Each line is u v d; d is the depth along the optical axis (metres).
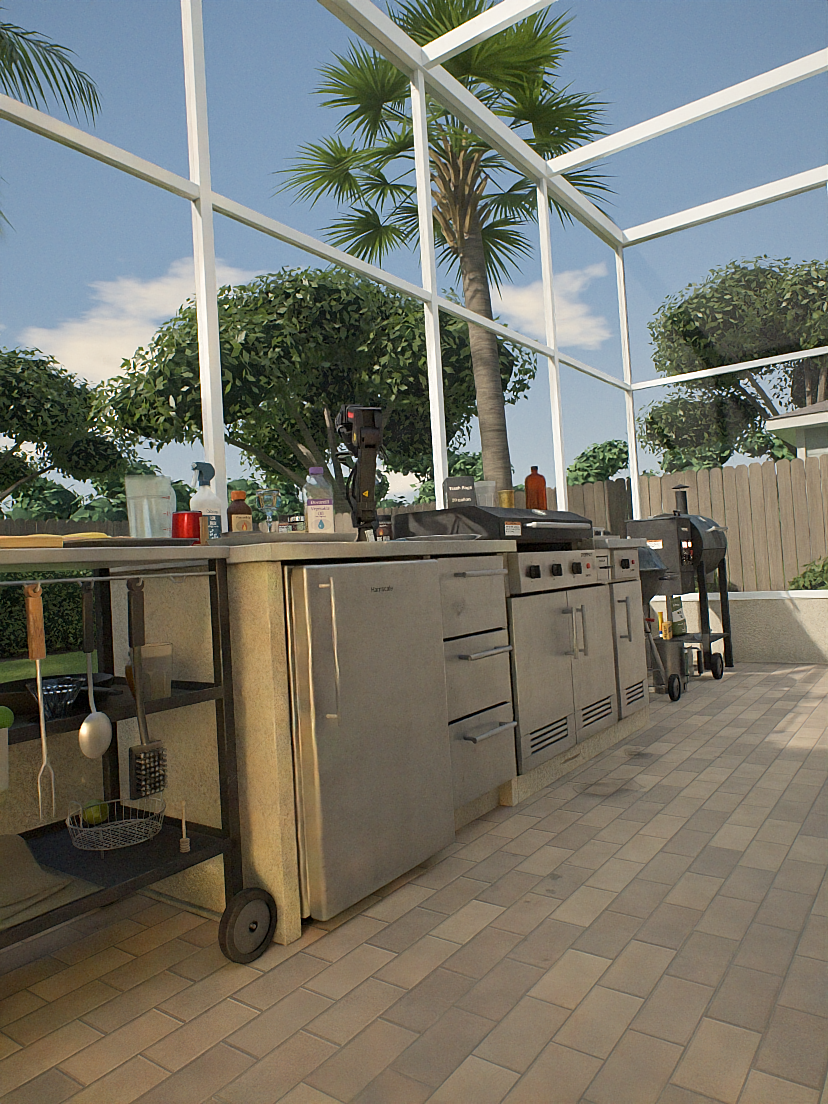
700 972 1.463
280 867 1.669
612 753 3.119
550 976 1.480
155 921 1.823
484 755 2.347
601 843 2.149
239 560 1.710
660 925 1.656
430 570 2.099
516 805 2.528
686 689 4.375
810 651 5.175
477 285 8.606
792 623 5.240
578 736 2.918
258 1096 1.188
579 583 2.967
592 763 2.986
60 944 1.734
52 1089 1.234
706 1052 1.229
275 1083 1.216
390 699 1.915
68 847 1.688
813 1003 1.343
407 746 1.959
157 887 1.940
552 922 1.699
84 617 1.361
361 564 1.861
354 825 1.772
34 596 1.282
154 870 1.470
